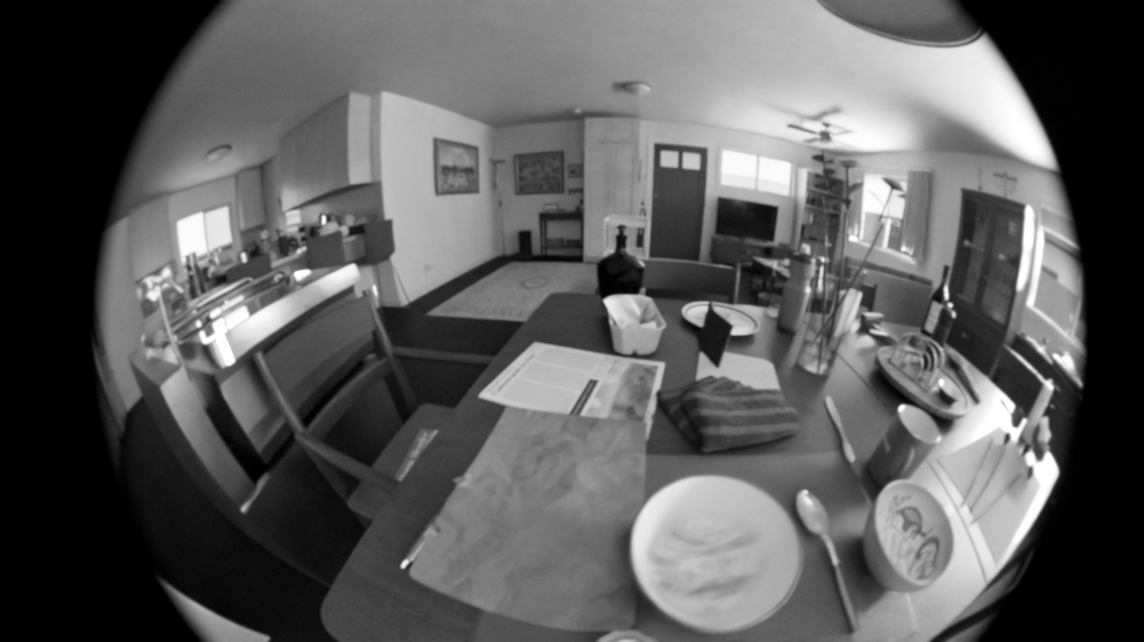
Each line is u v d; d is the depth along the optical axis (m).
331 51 0.894
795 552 0.164
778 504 0.207
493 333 2.364
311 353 0.504
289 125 1.647
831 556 0.179
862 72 1.013
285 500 0.387
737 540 0.222
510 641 0.150
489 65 1.948
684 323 0.729
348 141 1.869
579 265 4.527
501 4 1.042
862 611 0.113
